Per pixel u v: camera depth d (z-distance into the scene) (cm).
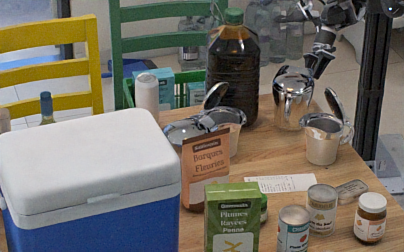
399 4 259.5
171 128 259.6
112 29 336.3
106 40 462.0
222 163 249.5
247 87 276.6
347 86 453.8
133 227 217.6
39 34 298.0
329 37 283.9
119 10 333.8
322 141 266.1
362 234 242.1
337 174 268.4
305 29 493.3
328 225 244.7
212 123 263.2
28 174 208.7
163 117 290.8
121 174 209.6
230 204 226.5
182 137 256.4
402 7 260.1
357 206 256.7
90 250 216.6
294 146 279.2
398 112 435.9
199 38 345.5
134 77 326.2
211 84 277.3
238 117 272.7
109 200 210.9
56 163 212.2
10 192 206.4
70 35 300.8
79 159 213.5
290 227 233.4
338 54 478.8
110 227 215.2
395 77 461.2
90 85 309.6
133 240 219.7
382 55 289.3
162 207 217.7
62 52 467.8
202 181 248.2
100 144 218.4
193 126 259.9
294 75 282.6
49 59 469.7
